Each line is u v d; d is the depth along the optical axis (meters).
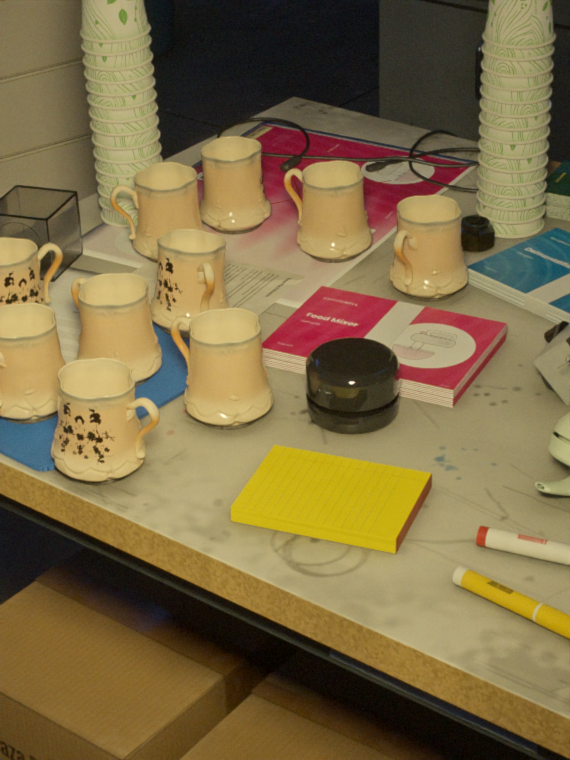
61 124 2.974
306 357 1.636
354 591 1.340
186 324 1.562
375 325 1.689
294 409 1.588
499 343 1.678
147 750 1.771
